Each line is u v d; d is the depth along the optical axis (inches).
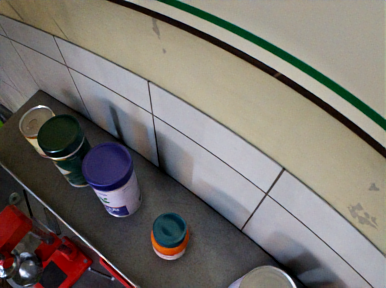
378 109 4.93
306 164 9.10
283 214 12.81
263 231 15.91
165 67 9.89
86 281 39.67
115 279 39.20
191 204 18.74
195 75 9.22
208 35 6.59
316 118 7.13
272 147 9.74
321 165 8.56
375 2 3.17
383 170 6.68
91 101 17.34
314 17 4.24
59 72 16.37
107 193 15.41
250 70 7.36
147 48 9.49
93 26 10.12
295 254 15.10
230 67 7.79
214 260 18.11
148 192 19.20
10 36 15.68
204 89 9.59
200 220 18.53
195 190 18.35
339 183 8.56
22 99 29.12
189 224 18.59
